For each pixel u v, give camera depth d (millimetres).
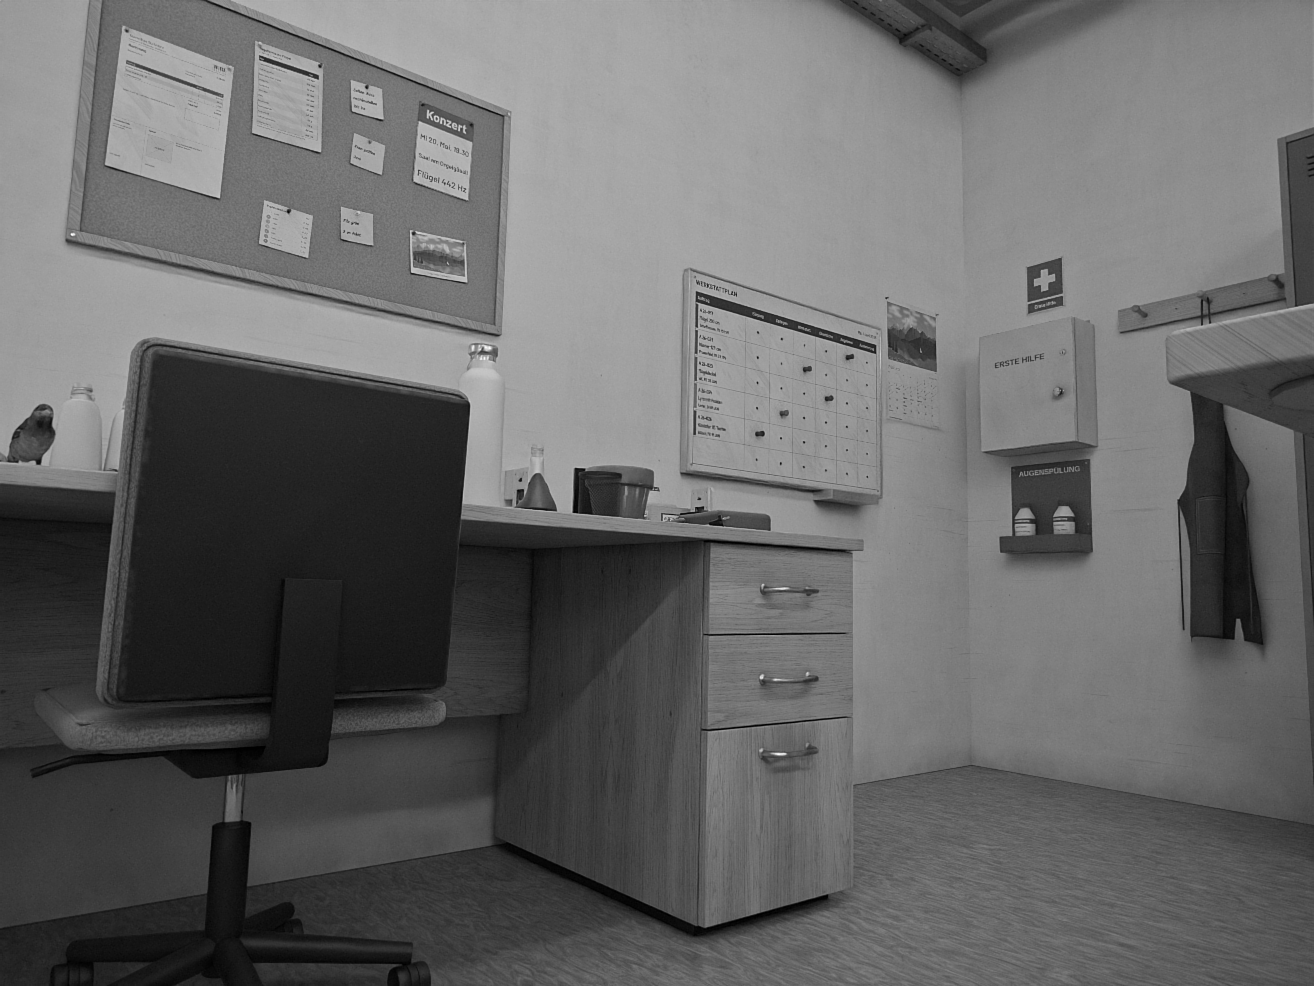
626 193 2637
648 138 2705
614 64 2645
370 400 1187
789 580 1811
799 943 1635
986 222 3653
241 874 1296
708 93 2876
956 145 3749
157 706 1066
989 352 3409
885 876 2047
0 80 1711
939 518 3482
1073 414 3136
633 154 2665
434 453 1243
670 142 2759
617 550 1908
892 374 3361
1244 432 2867
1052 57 3493
